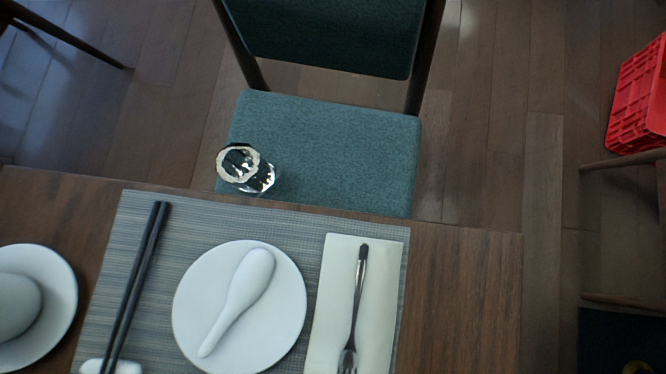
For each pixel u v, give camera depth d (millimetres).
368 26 556
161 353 401
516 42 1385
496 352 430
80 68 1236
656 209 1284
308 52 642
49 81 1219
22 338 386
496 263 452
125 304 394
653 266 1239
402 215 741
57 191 431
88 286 412
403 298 433
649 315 1187
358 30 568
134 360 398
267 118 762
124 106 1220
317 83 1289
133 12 1294
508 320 438
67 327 389
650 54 1232
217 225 435
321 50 632
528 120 1320
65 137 1184
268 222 440
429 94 1312
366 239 438
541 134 1312
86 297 409
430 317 432
